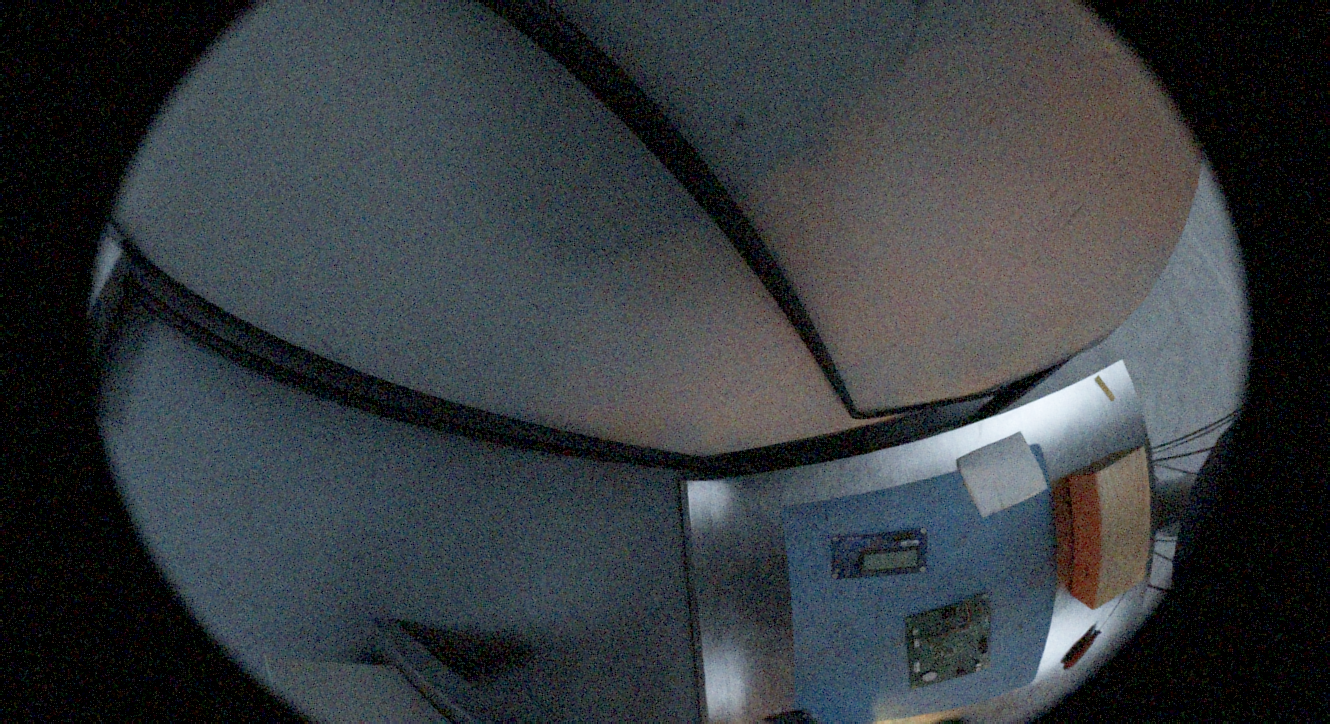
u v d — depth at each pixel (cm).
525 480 26.5
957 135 5.7
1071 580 11.9
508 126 5.8
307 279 8.8
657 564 34.3
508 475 25.4
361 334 12.8
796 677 24.3
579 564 26.2
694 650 30.1
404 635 9.0
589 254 9.9
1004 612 15.8
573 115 5.8
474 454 23.6
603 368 17.6
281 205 5.5
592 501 31.6
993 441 29.7
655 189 7.9
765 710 21.6
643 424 28.7
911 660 18.3
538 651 17.0
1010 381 30.8
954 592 22.2
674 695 22.3
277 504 9.3
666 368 18.0
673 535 39.3
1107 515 10.9
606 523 31.6
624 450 39.2
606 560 28.9
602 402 22.6
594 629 22.6
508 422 27.8
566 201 8.0
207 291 7.0
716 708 22.7
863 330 15.4
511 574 20.4
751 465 70.4
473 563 18.6
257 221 5.6
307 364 14.8
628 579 29.7
